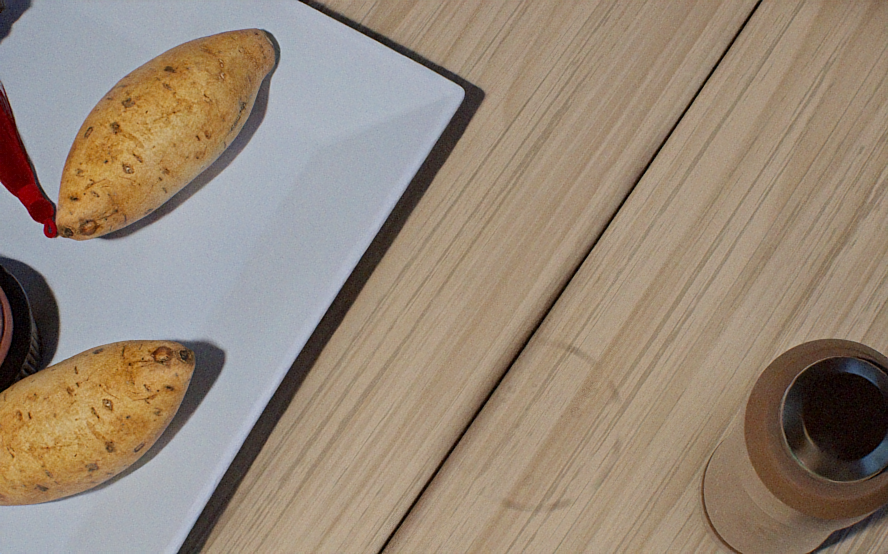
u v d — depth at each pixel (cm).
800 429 46.8
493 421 65.1
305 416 65.6
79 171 63.1
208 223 67.1
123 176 62.9
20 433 60.0
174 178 64.0
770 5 69.0
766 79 68.1
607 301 66.1
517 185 67.6
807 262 66.0
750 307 65.7
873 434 46.6
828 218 66.4
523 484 64.4
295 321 63.8
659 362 65.3
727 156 67.4
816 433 46.7
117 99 63.9
